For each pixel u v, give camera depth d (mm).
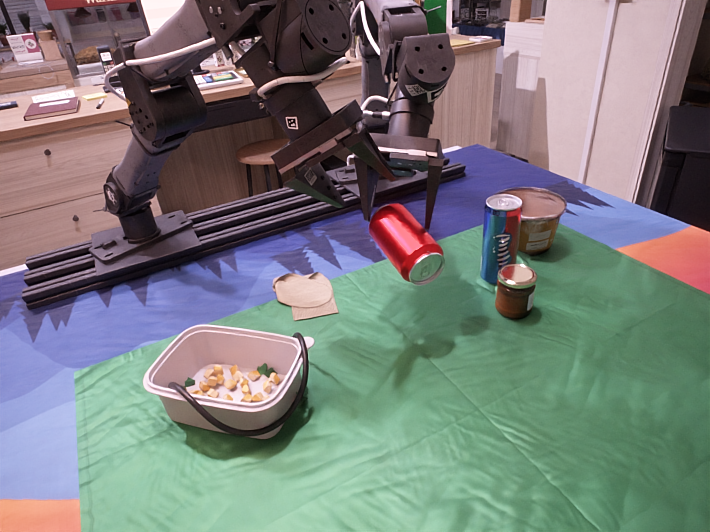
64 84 2978
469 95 2539
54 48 3087
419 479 521
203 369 686
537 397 604
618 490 496
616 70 2296
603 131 2454
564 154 2707
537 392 611
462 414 590
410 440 564
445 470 528
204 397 551
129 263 886
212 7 490
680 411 572
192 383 659
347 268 888
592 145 2535
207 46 558
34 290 841
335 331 738
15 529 505
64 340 766
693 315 714
